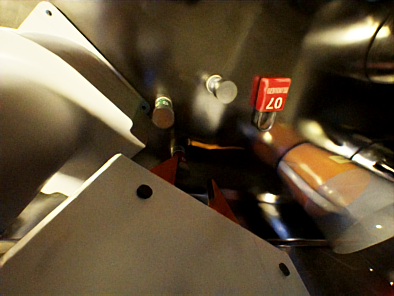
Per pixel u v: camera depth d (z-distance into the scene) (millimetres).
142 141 157
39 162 89
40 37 118
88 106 129
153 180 72
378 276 318
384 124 321
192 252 56
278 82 209
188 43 182
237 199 331
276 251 97
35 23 146
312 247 322
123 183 59
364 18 206
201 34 180
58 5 147
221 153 277
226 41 189
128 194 57
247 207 322
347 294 260
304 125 281
